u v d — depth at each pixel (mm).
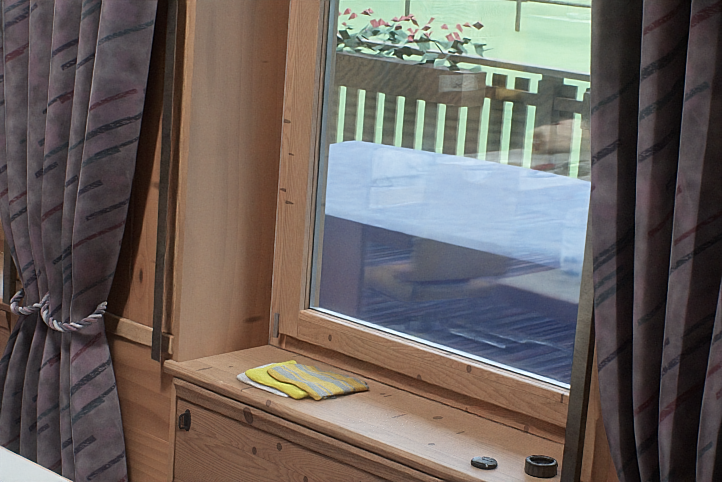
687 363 2689
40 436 3964
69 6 3751
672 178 2705
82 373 3895
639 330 2716
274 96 3914
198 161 3775
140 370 3957
